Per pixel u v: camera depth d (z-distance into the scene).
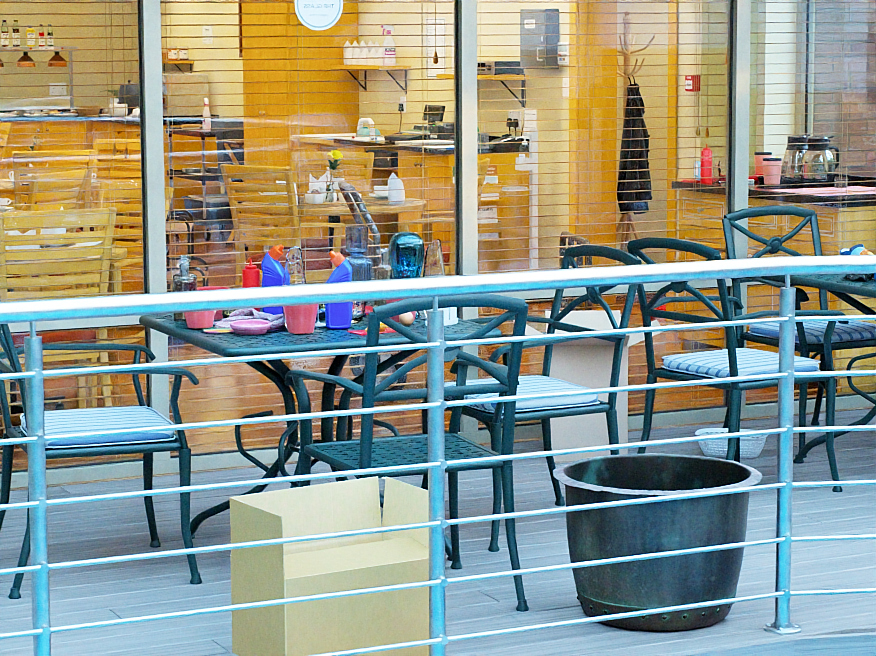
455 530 6.741
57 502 5.096
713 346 10.956
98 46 20.447
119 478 8.189
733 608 6.295
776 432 5.941
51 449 6.495
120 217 10.033
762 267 5.881
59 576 6.715
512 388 6.231
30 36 19.642
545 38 13.252
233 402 9.860
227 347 6.417
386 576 5.734
